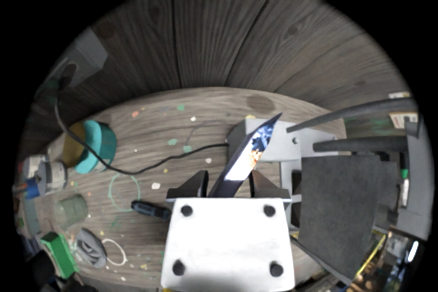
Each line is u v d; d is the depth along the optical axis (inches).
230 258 2.25
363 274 96.08
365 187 5.44
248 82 13.49
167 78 10.73
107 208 12.58
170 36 4.88
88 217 11.94
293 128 8.39
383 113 9.31
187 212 2.74
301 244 12.70
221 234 2.53
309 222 11.53
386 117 9.75
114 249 13.29
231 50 7.69
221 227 2.61
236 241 2.44
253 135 4.09
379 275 82.71
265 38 5.74
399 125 7.85
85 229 11.92
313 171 10.55
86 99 7.39
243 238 2.47
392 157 34.29
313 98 15.37
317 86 11.67
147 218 13.84
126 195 12.99
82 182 11.21
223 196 4.52
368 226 5.09
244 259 2.22
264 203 2.91
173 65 8.78
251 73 11.47
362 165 5.51
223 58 8.85
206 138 13.96
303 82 11.69
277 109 15.00
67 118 7.65
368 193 5.20
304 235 12.26
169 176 13.76
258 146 4.11
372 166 4.69
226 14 3.38
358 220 6.03
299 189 15.72
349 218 6.88
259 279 1.98
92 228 12.23
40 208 7.81
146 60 6.82
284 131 9.30
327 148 13.60
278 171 16.11
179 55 7.55
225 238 2.48
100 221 12.48
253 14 3.21
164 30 4.03
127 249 13.70
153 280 14.93
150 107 12.14
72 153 6.45
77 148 6.57
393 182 7.28
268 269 2.08
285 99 15.01
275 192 3.70
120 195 12.81
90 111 10.15
